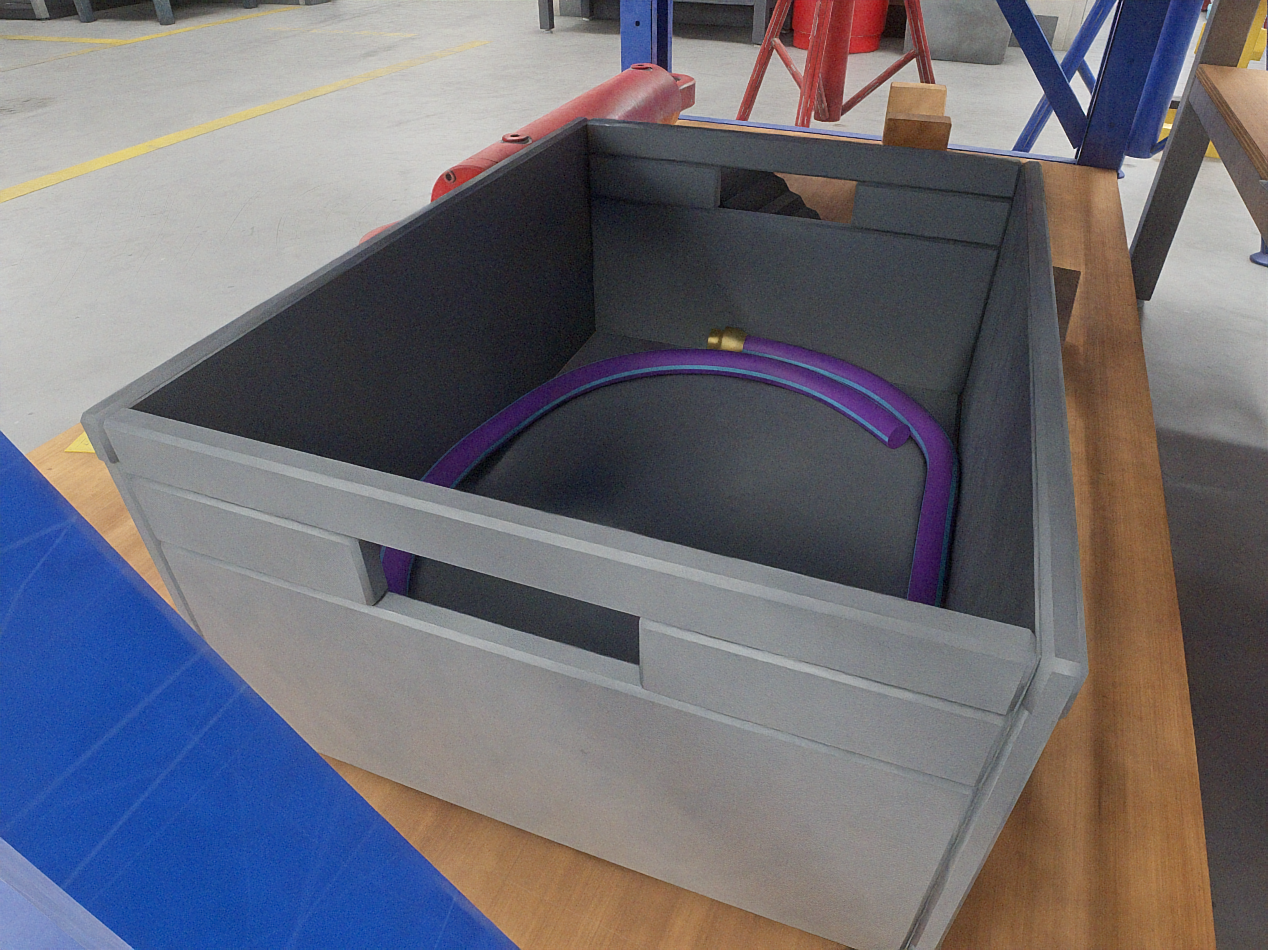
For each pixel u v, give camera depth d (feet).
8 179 5.131
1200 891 0.975
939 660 0.605
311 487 0.761
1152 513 1.558
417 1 11.833
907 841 0.748
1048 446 0.782
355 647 0.903
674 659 0.715
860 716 0.672
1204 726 1.774
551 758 0.888
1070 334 2.154
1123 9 3.030
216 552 0.894
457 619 0.837
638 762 0.831
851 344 1.866
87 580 0.258
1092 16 3.741
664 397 1.821
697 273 1.902
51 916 0.282
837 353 1.891
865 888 0.819
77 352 3.211
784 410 1.775
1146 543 1.489
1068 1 8.176
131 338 3.301
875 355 1.860
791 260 1.802
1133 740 1.152
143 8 12.119
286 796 0.280
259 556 0.866
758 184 2.271
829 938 0.904
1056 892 0.981
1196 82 2.897
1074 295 2.132
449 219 1.370
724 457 1.638
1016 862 1.013
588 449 1.663
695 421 1.743
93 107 6.729
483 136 5.701
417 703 0.925
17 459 0.254
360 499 0.744
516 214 1.584
